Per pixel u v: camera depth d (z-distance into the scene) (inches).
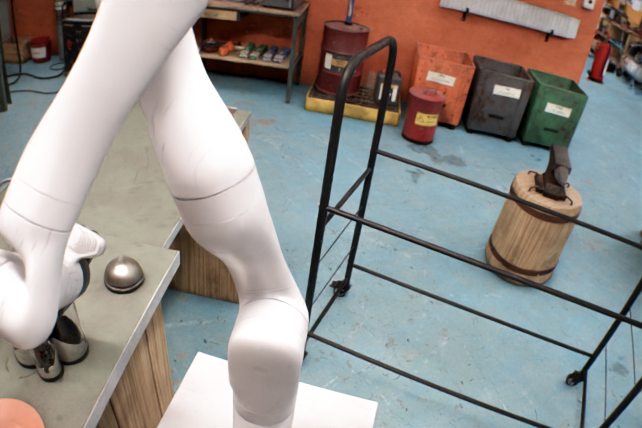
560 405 77.37
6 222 14.67
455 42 166.72
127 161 54.13
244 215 19.34
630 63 281.88
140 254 41.35
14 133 130.88
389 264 103.91
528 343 89.16
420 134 151.12
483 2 154.98
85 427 27.57
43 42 175.48
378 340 86.35
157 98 17.76
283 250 103.43
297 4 150.60
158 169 53.48
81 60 13.83
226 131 18.51
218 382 34.46
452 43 167.11
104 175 51.27
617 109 228.51
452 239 114.04
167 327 82.49
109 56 13.98
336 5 165.63
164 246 43.49
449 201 127.76
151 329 43.80
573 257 114.23
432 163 144.04
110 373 31.21
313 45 175.24
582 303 52.24
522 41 162.06
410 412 74.49
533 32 159.44
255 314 23.12
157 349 46.33
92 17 152.58
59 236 15.62
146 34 14.25
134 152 55.92
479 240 115.08
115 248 41.50
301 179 127.26
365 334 87.19
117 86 14.52
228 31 176.11
